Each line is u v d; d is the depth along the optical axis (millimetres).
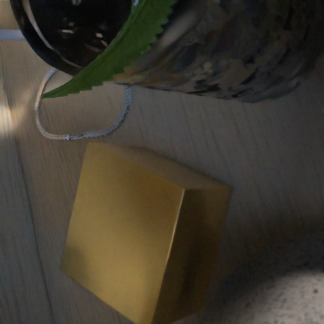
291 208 265
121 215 264
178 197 245
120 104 337
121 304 260
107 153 273
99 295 269
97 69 155
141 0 152
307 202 260
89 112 353
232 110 289
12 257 349
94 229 274
